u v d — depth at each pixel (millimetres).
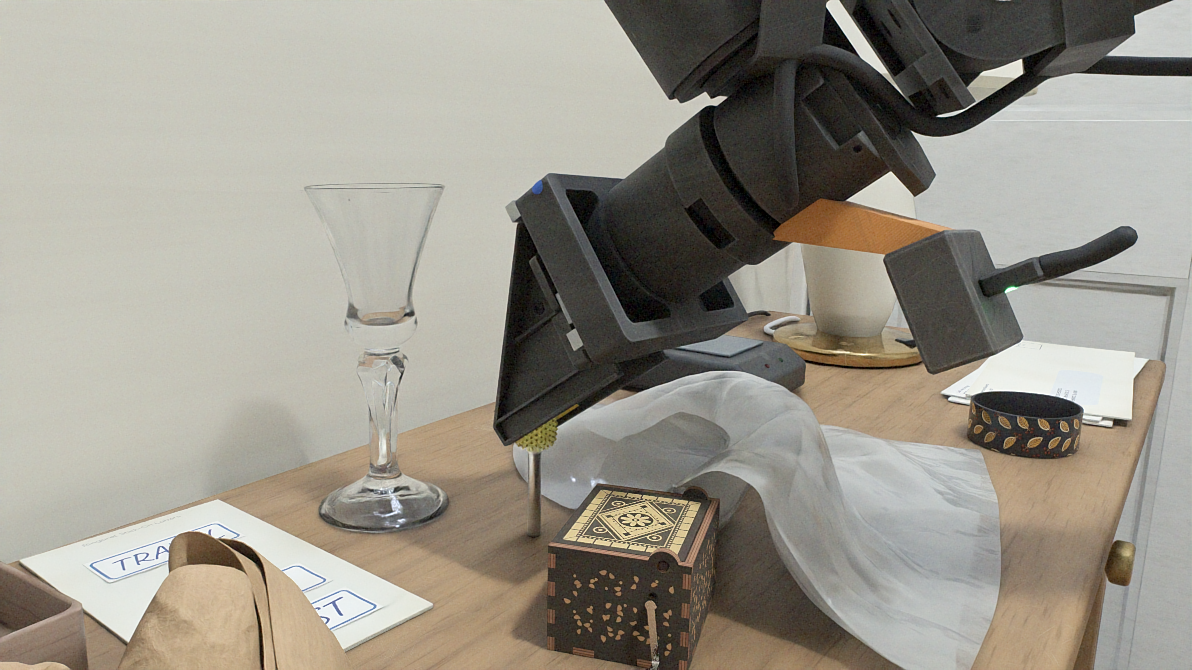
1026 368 751
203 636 197
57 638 295
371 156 560
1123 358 792
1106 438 591
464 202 634
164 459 474
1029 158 990
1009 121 994
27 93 398
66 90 411
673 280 346
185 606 199
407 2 567
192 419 484
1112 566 606
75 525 441
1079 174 968
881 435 587
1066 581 393
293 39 503
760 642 339
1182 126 915
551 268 339
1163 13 916
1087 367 759
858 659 330
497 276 674
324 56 522
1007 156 1001
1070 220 980
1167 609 996
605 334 327
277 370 524
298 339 534
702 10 299
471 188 638
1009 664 329
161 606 200
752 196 317
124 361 449
